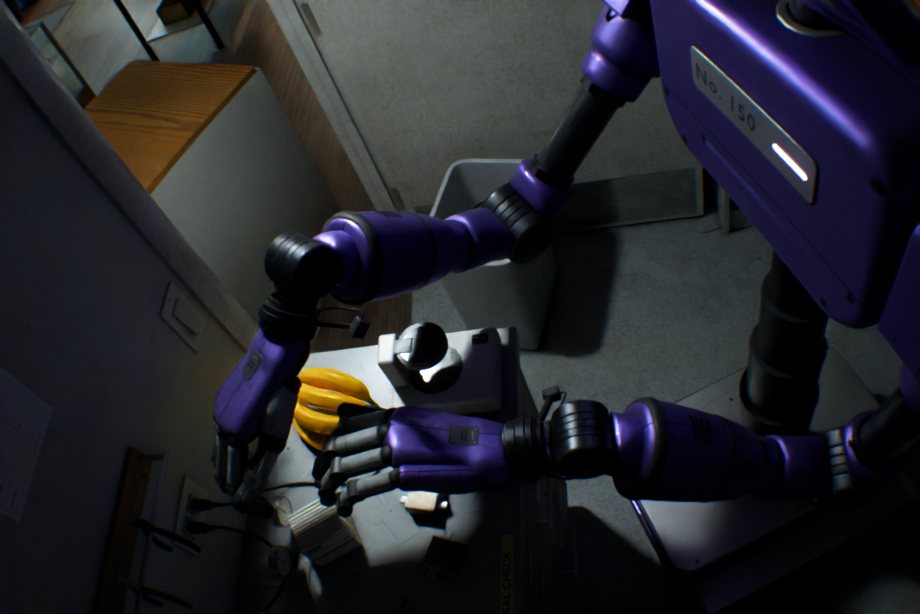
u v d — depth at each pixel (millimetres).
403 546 1172
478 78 2083
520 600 1069
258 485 992
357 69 2077
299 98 3607
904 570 1654
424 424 996
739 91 815
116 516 931
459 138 2281
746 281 2305
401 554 1164
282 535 1241
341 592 1152
